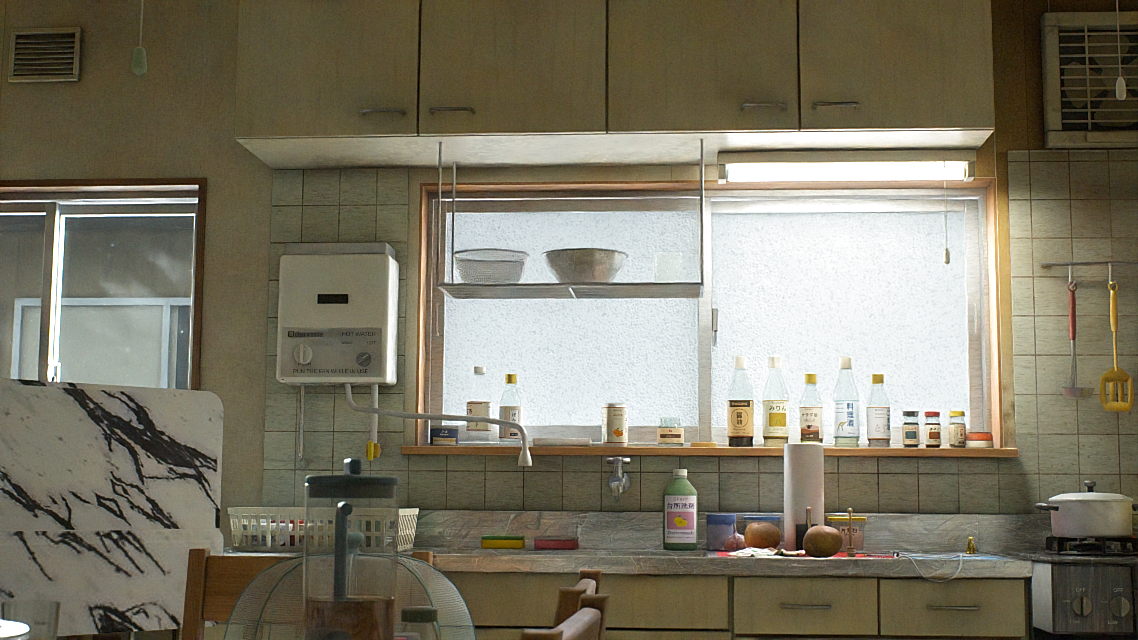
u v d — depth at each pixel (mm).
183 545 2934
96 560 2799
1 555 2667
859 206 3940
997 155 3793
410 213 3899
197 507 2963
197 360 3890
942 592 3151
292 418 3853
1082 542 3456
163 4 4024
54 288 4053
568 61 3542
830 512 3714
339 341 3730
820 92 3484
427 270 3972
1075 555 3302
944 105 3457
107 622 2805
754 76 3501
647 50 3530
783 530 3693
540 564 3211
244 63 3607
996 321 3746
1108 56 3753
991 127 3443
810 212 3949
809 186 3875
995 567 3134
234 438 3865
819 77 3489
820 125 3475
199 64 3995
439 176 3605
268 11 3618
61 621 2739
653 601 3200
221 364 3891
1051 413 3699
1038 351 3720
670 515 3662
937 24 3481
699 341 3894
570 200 3966
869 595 3163
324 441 3839
